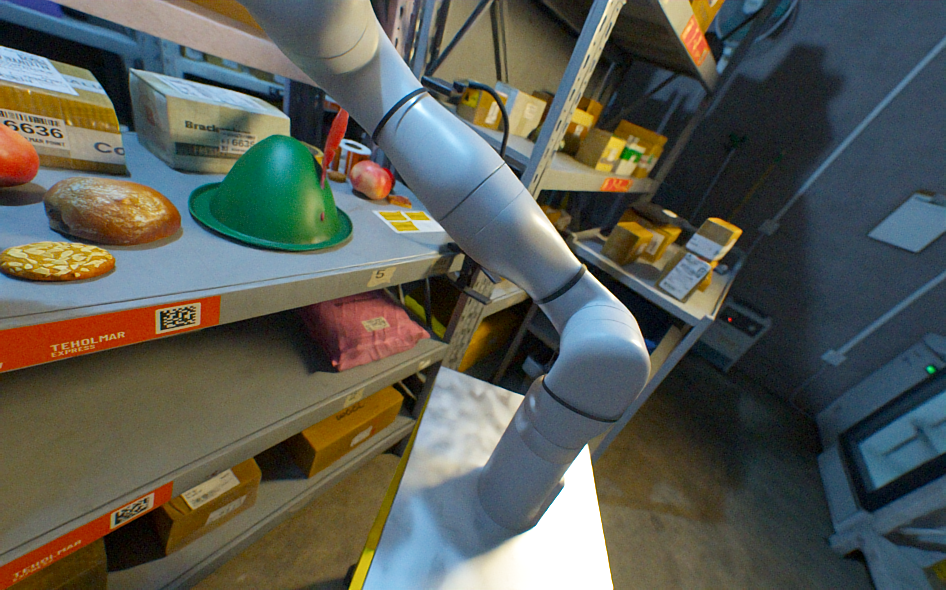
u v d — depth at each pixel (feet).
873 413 7.147
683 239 9.997
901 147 7.864
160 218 1.673
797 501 6.580
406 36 3.367
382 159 3.668
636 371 1.192
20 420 2.071
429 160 1.095
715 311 3.697
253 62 2.700
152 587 2.578
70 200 1.541
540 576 1.552
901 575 5.213
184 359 2.555
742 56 5.453
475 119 3.583
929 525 5.651
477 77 4.348
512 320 5.432
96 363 2.381
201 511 2.629
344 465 3.467
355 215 2.633
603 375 1.208
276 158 2.022
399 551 1.435
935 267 7.913
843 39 8.056
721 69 8.935
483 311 3.741
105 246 1.602
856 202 8.271
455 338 3.620
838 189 8.373
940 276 7.868
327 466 3.393
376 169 2.854
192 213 1.912
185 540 2.702
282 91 7.767
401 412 4.132
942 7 7.461
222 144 2.342
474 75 4.299
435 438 1.864
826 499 6.940
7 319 1.252
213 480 2.757
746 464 6.842
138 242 1.644
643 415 6.833
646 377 1.220
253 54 2.679
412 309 4.874
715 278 5.086
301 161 2.092
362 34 1.042
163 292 1.500
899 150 7.881
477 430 1.998
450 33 3.788
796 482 6.993
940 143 7.639
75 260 1.432
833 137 8.295
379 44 1.171
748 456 7.059
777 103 8.670
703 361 9.689
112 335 1.422
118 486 1.949
